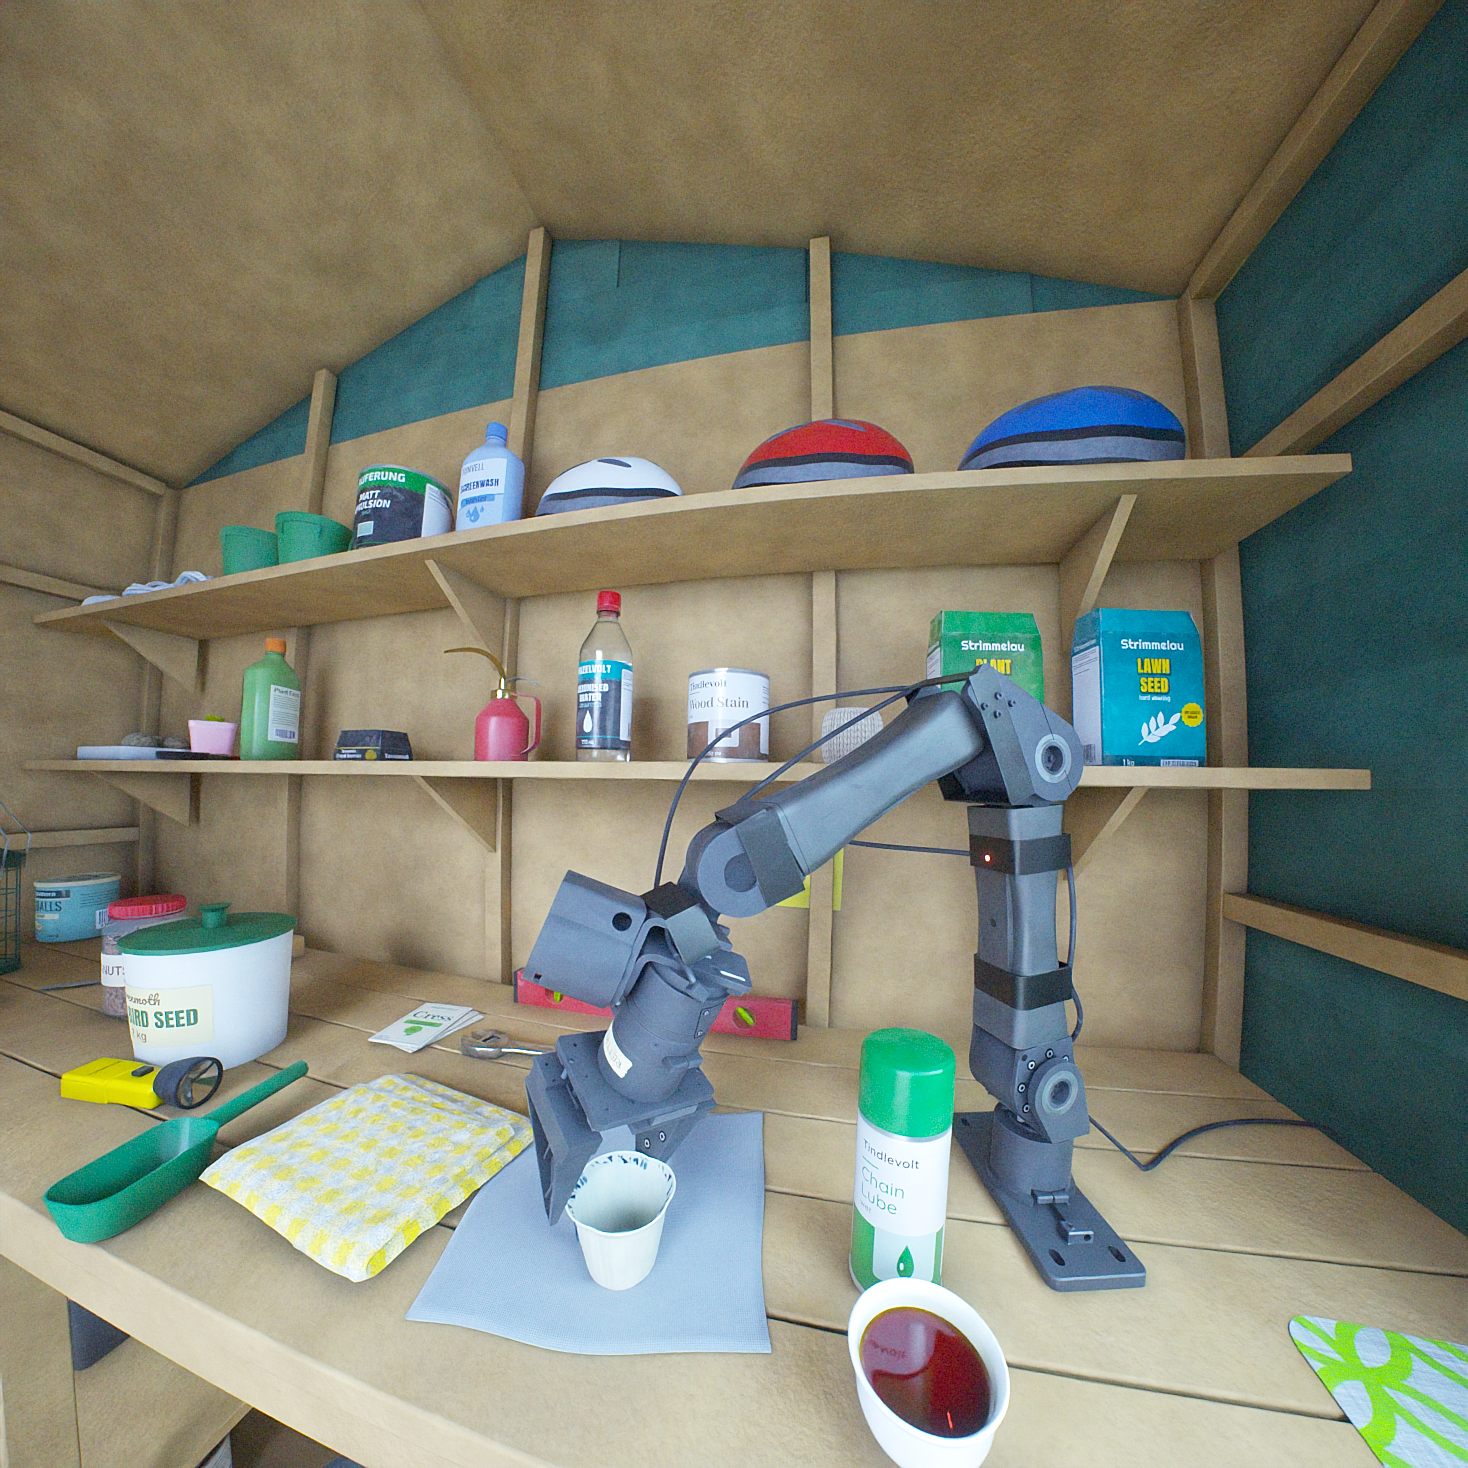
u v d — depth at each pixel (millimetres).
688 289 843
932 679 408
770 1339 280
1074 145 547
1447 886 377
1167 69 457
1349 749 469
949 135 581
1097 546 555
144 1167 361
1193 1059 588
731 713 611
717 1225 364
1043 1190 368
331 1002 716
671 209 797
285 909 971
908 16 485
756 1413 241
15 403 854
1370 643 445
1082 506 524
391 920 941
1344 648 473
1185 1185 389
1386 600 428
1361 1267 304
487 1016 712
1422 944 378
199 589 776
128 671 1091
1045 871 371
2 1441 368
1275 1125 456
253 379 987
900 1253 296
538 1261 326
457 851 907
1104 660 530
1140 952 656
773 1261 335
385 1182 359
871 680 752
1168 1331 274
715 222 800
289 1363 254
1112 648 529
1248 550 598
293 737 884
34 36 503
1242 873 604
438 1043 624
